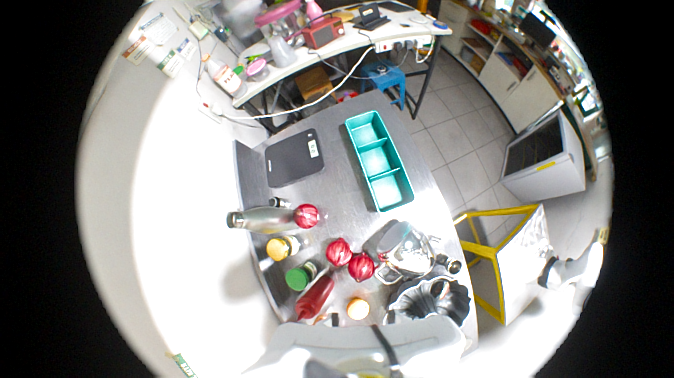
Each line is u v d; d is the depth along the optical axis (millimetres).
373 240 436
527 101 703
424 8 882
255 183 533
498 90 1019
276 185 506
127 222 87
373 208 454
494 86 1045
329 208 477
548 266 175
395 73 990
